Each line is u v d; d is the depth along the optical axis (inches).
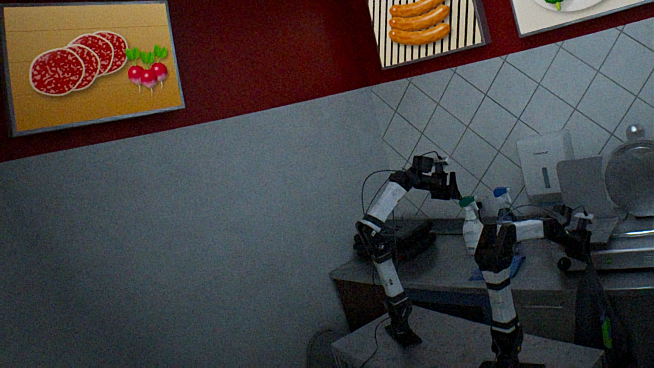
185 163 69.16
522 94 87.44
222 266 68.11
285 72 90.48
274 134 84.41
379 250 60.28
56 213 51.84
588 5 77.28
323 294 81.25
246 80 82.97
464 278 69.88
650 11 74.15
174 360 56.92
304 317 76.34
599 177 68.10
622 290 53.25
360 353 57.02
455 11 91.80
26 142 51.51
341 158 95.42
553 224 54.37
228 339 64.20
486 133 91.73
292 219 81.69
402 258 82.35
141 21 66.34
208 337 61.91
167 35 69.30
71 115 54.37
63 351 47.79
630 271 56.99
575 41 81.65
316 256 83.04
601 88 78.99
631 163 65.02
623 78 76.80
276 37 91.04
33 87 51.36
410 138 102.07
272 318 71.48
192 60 75.45
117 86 60.73
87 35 59.01
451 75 96.07
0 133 49.40
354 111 102.15
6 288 45.58
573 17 78.79
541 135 82.88
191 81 74.25
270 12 91.48
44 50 53.64
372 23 103.50
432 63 98.59
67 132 56.11
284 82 89.62
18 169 49.89
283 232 79.30
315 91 95.12
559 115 83.34
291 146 86.60
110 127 61.30
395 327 59.31
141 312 55.92
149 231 60.98
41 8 54.56
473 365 49.36
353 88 103.85
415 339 57.81
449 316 63.23
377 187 100.96
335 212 89.94
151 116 66.98
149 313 56.70
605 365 45.01
